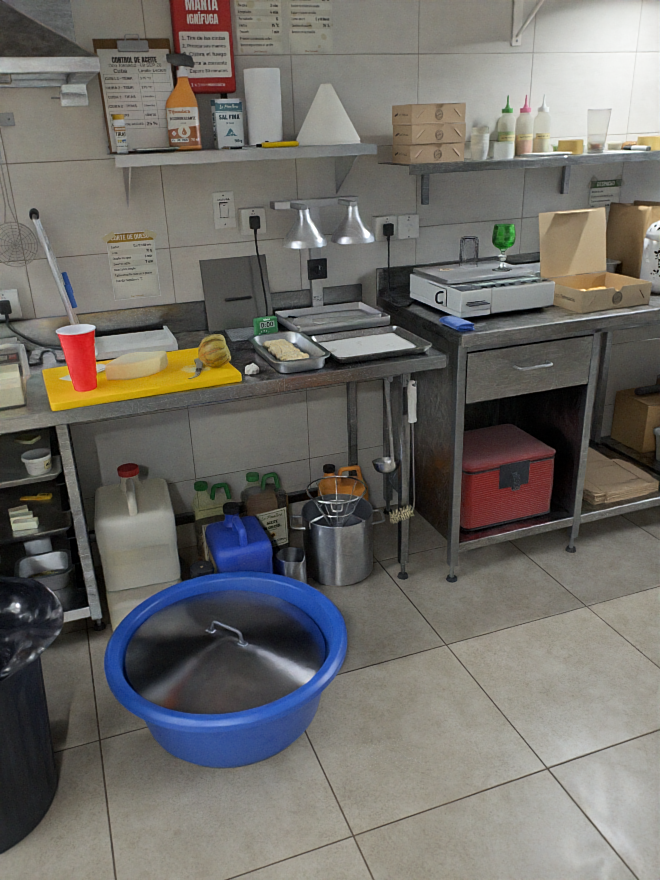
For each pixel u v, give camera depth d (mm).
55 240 2344
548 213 2533
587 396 2525
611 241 2931
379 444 3028
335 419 2917
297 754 1924
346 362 2157
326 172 2557
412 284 2630
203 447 2769
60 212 2320
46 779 1754
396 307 2622
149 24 2220
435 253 2807
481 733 1968
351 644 2323
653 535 2861
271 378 2060
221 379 2021
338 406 2900
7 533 2193
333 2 2371
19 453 2297
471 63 2593
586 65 2742
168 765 1906
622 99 2842
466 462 2572
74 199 2320
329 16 2378
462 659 2241
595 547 2795
